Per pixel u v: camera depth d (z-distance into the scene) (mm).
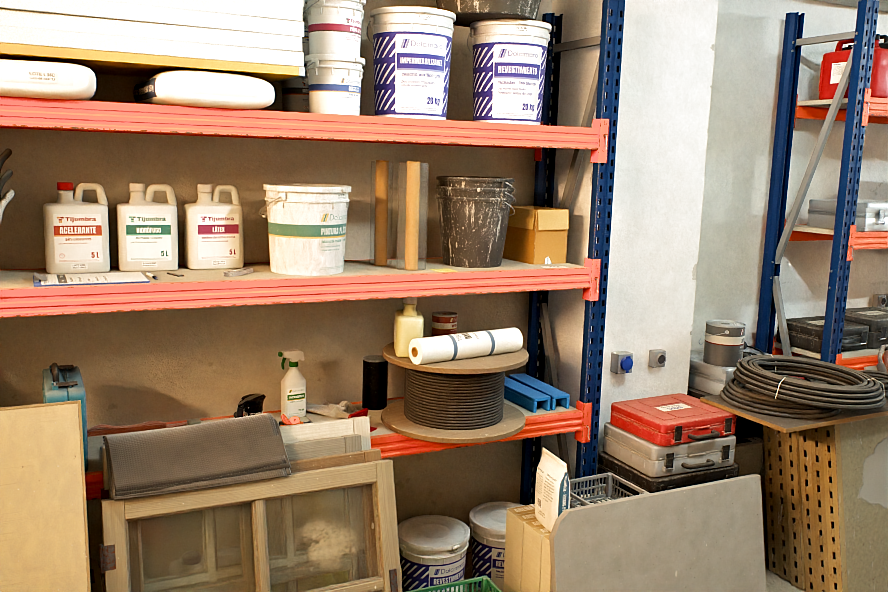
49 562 2286
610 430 3450
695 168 3629
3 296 2379
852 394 3199
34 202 2848
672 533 3121
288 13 2566
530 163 3688
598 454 3506
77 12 2311
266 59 2564
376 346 3496
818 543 3521
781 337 4242
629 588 3028
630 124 3440
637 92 3431
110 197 2951
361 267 3081
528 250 3346
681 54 3500
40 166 2839
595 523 2969
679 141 3567
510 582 3232
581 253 3501
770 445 3734
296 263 2825
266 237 3218
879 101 3846
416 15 2836
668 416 3281
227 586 2635
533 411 3322
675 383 3773
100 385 3034
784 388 3225
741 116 4186
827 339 3966
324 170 3279
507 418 3176
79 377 2659
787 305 4541
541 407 3387
